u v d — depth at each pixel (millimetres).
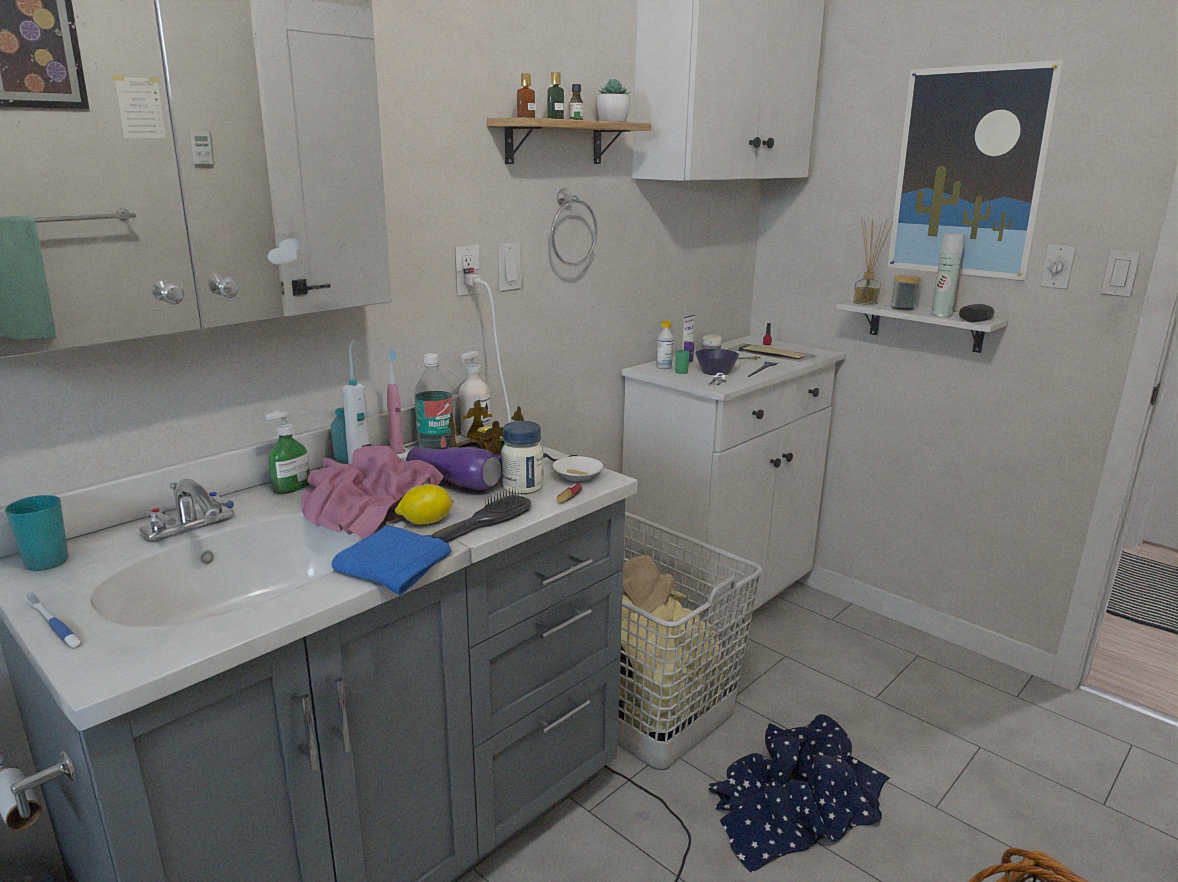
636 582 2187
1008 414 2371
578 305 2246
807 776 2041
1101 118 2040
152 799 1136
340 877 1423
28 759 1488
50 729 1225
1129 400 2136
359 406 1662
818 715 2224
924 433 2560
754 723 2269
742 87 2213
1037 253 2216
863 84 2430
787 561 2773
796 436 2593
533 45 1917
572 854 1838
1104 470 2217
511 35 1865
